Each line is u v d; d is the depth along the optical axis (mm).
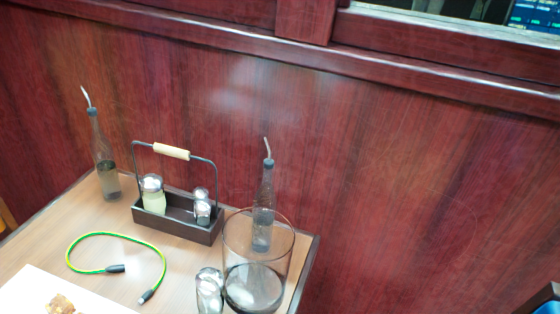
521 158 667
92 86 968
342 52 672
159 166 1053
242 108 831
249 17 730
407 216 833
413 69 642
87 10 826
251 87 791
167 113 924
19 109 1144
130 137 1028
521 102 609
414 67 641
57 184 1317
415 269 916
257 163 909
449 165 726
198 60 801
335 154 810
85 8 825
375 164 787
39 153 1245
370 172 803
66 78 987
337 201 884
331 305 1128
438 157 725
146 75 879
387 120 720
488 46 608
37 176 1337
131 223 879
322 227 952
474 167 709
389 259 930
